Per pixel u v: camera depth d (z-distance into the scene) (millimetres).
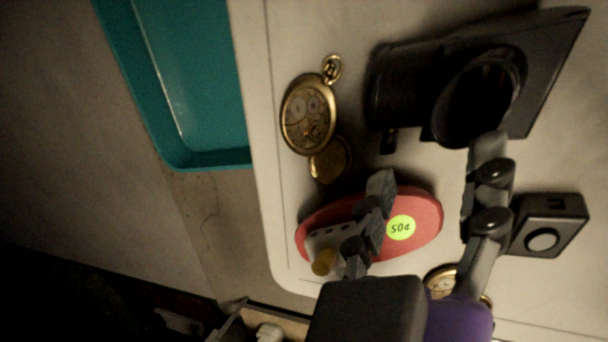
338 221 231
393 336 67
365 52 170
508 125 128
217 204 1239
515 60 105
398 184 218
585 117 150
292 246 321
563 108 151
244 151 711
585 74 139
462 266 96
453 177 198
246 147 722
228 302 1890
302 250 275
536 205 174
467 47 119
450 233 228
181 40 607
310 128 208
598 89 141
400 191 194
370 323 72
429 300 87
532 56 111
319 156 229
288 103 201
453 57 124
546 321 248
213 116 704
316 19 169
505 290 243
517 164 177
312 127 206
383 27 159
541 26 105
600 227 182
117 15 583
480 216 98
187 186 1240
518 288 237
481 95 145
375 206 136
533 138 165
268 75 203
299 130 212
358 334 73
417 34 155
